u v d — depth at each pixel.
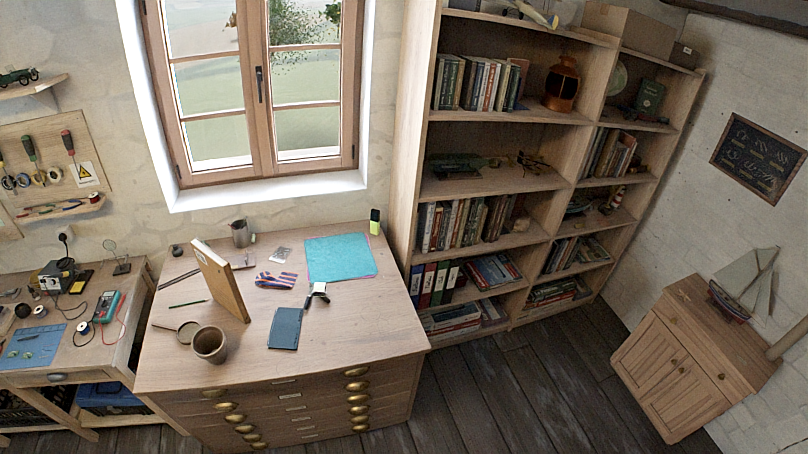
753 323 1.314
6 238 0.948
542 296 2.071
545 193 1.676
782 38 0.987
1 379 0.755
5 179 0.813
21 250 1.022
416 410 1.693
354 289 1.249
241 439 1.217
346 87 1.368
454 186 1.341
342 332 1.091
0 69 0.657
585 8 1.218
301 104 1.366
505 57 1.297
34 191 0.913
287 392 1.057
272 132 1.377
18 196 0.890
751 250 1.239
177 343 0.946
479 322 1.989
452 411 1.703
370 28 1.142
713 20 1.282
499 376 1.899
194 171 1.362
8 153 0.793
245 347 0.988
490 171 1.481
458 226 1.467
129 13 0.822
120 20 0.772
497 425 1.649
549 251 1.817
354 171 1.647
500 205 1.463
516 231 1.666
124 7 0.784
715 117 1.427
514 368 1.947
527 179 1.463
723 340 1.238
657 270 1.954
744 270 1.283
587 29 1.195
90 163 0.965
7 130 0.753
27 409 0.940
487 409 1.722
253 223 1.429
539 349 2.069
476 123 1.461
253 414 1.097
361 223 1.569
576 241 1.908
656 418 1.546
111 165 1.024
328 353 1.020
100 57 0.798
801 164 1.016
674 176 1.761
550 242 1.692
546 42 1.300
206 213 1.311
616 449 1.504
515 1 1.036
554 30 0.978
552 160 1.587
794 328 1.029
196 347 0.875
